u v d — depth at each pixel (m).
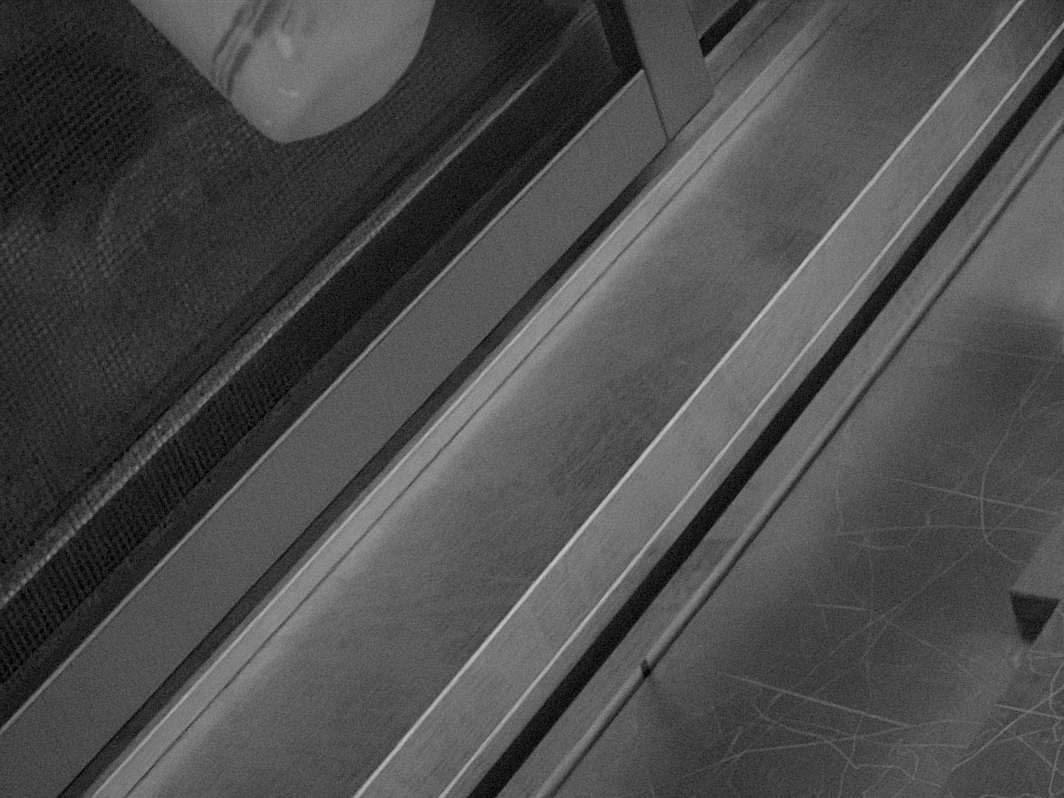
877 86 0.545
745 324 0.487
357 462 0.470
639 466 0.462
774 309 0.491
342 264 0.485
